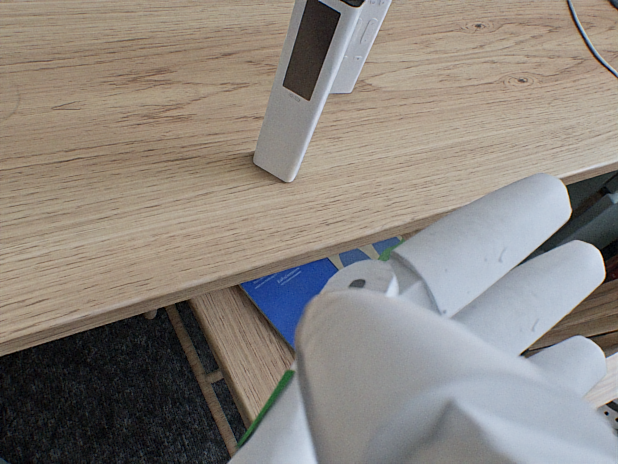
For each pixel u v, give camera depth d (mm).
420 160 503
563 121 598
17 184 377
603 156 584
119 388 1015
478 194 500
